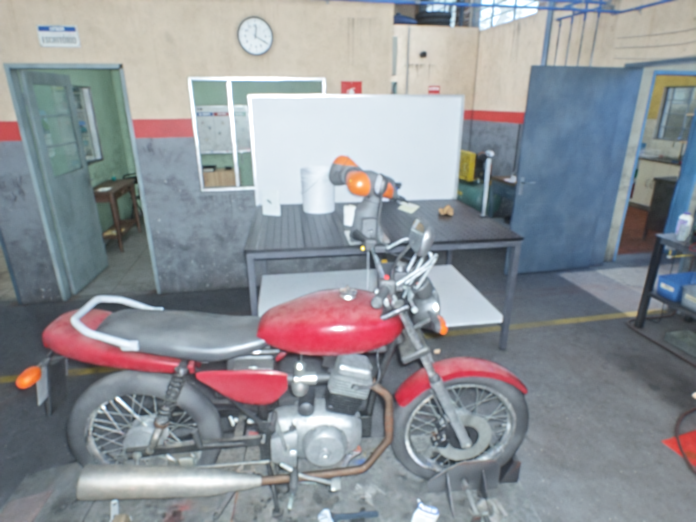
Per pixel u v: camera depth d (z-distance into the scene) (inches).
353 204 155.82
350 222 128.81
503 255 210.58
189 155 154.17
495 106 263.69
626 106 172.99
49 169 153.69
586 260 193.20
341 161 122.83
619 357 126.28
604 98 168.18
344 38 150.80
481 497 74.80
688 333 136.39
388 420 69.43
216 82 267.25
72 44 136.18
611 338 136.46
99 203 224.28
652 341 134.26
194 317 65.64
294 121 147.56
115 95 259.16
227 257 169.53
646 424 99.90
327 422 68.32
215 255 168.34
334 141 151.68
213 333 62.44
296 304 63.98
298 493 75.78
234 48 145.39
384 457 83.47
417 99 150.66
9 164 144.24
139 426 68.09
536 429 98.67
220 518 71.18
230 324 65.13
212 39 143.25
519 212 176.94
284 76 151.30
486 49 269.18
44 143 151.23
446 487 74.59
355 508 72.94
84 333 57.21
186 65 144.39
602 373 118.88
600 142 174.42
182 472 63.32
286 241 114.73
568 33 197.34
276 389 61.97
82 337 59.20
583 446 93.67
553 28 207.08
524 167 170.50
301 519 71.01
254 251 108.44
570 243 187.96
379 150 154.93
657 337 136.87
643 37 158.96
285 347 61.05
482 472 74.60
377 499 74.59
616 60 171.89
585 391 111.53
